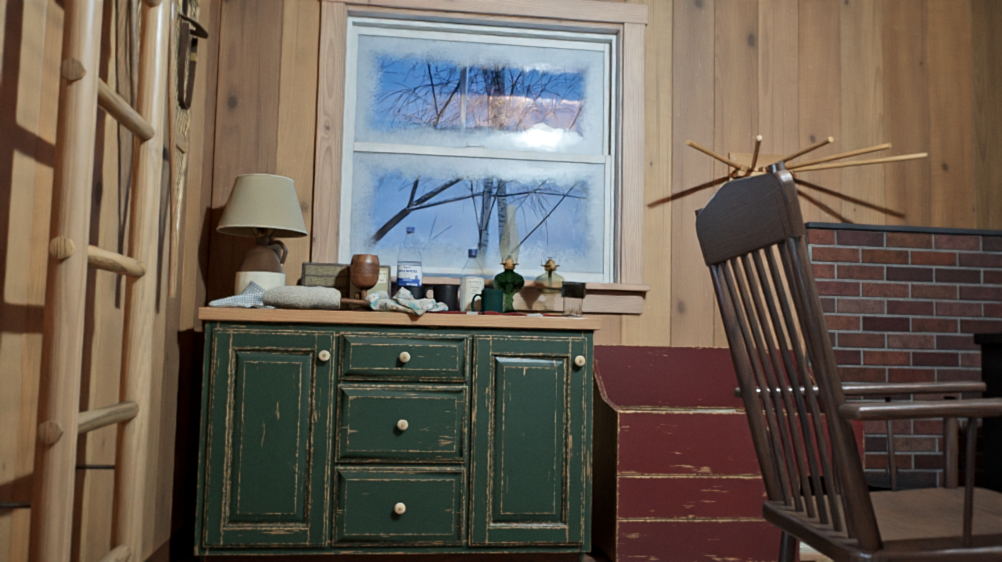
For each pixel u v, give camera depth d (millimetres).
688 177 3357
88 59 1389
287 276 3130
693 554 2773
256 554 2575
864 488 1315
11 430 1494
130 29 1959
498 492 2667
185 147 2475
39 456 1329
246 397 2588
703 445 2805
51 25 1610
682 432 2799
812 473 1505
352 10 3237
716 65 3408
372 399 2634
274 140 3162
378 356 2647
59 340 1342
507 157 3336
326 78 3185
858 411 1251
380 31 3345
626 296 3270
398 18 3305
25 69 1503
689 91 3385
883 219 3450
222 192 3123
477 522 2647
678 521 2775
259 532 2562
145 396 1766
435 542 2633
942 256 3435
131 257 1773
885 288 3392
